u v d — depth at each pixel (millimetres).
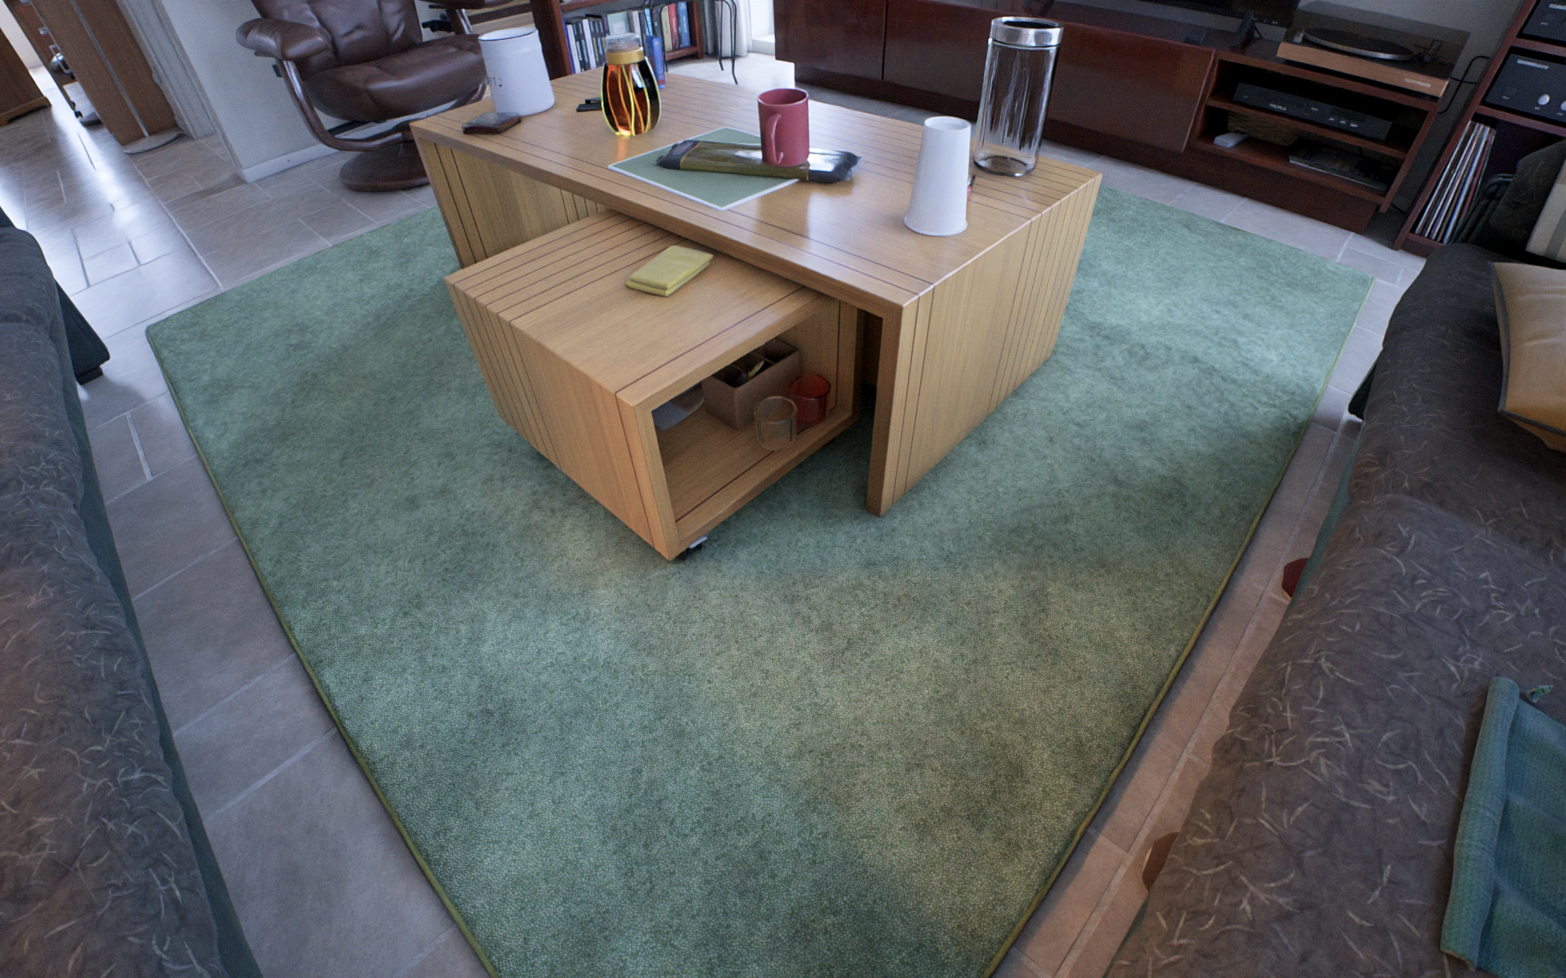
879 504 1034
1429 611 442
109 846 366
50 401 748
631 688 854
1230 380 1271
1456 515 510
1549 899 302
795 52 2723
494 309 890
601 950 646
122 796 398
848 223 944
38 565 529
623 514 963
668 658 881
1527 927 286
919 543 1005
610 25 2964
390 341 1464
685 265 912
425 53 2013
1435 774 360
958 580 961
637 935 654
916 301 800
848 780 762
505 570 995
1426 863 326
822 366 1089
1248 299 1485
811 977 624
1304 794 365
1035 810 730
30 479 615
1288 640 465
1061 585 941
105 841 367
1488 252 855
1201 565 959
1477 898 299
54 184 2709
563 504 1084
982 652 873
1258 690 443
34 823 363
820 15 2539
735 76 2878
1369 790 359
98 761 409
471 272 971
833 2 2467
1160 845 682
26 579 511
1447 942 292
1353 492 585
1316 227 1806
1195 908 339
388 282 1672
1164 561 967
